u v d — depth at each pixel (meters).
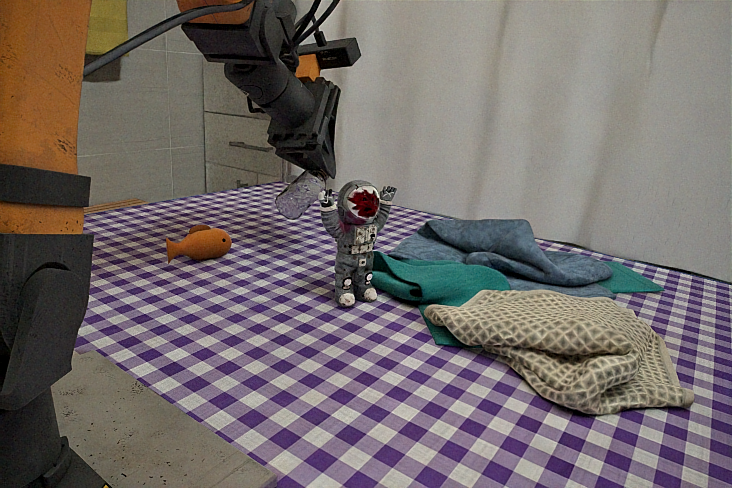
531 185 0.872
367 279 0.571
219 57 0.521
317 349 0.467
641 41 0.726
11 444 0.241
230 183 1.663
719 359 0.498
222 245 0.661
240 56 0.518
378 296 0.593
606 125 0.787
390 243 0.791
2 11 0.221
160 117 1.543
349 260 0.546
